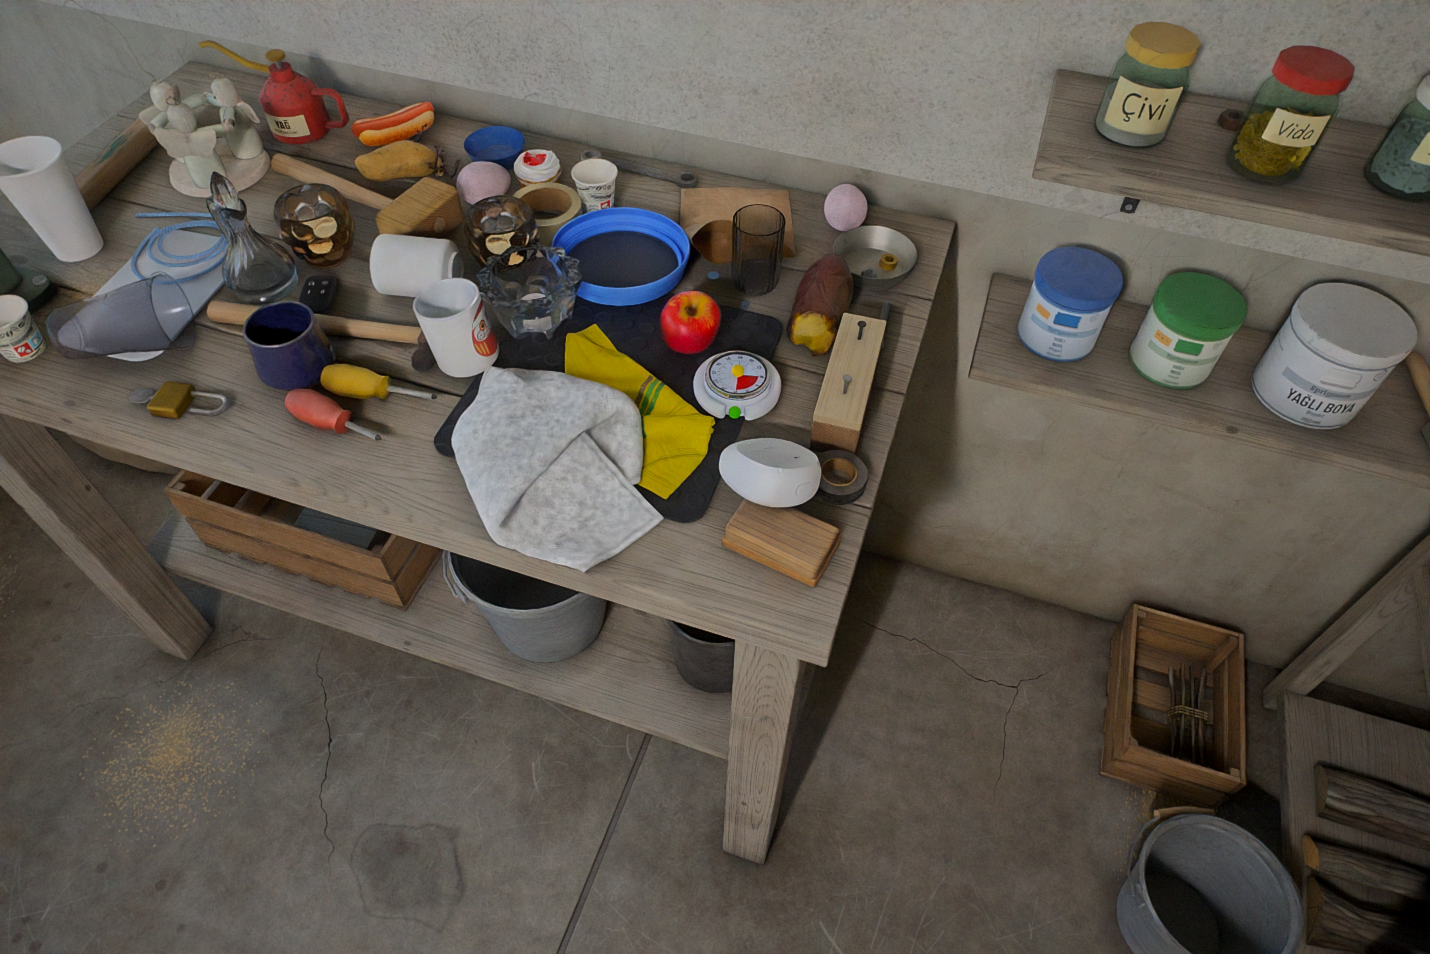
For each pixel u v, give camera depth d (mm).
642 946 1507
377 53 1438
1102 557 1763
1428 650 1316
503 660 1577
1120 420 1502
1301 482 1476
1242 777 1563
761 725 1158
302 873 1568
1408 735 1667
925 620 1890
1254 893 1457
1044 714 1767
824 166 1331
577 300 1199
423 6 1349
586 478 996
